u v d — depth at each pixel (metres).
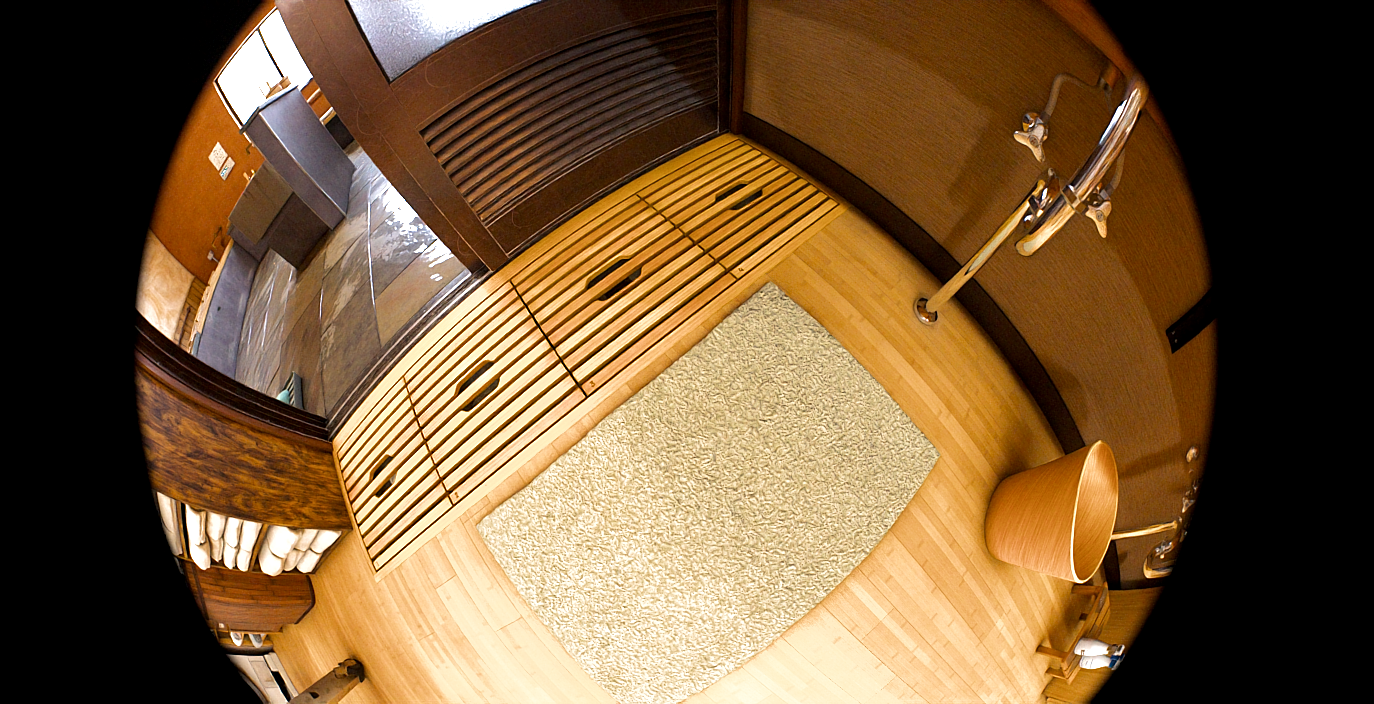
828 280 0.691
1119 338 0.229
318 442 0.568
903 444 0.536
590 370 0.655
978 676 0.275
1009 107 0.259
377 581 0.480
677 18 0.513
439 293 0.772
